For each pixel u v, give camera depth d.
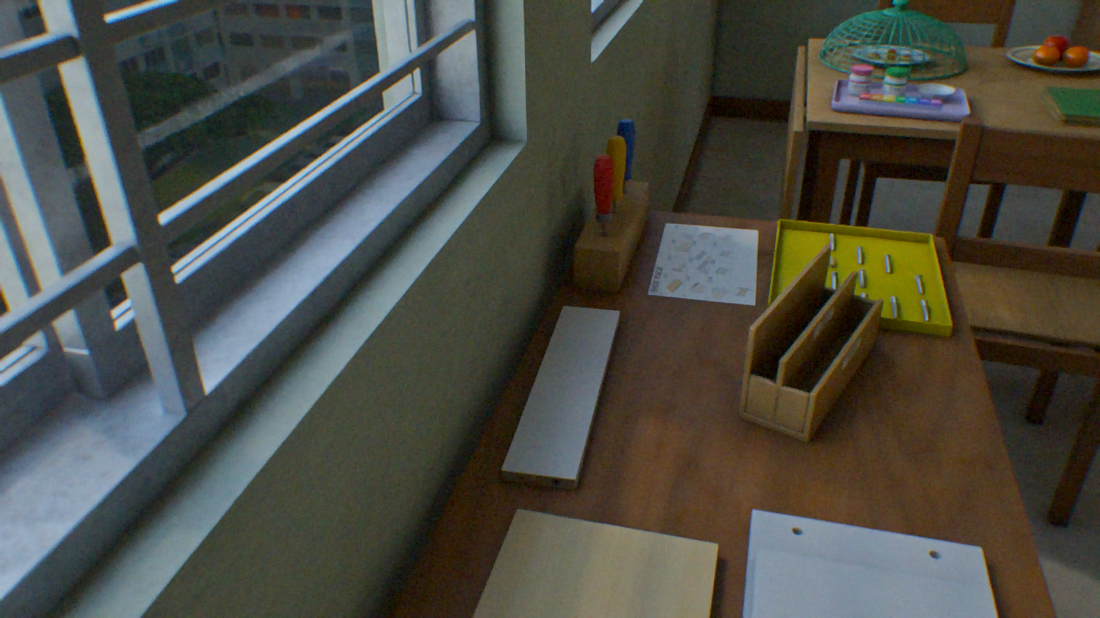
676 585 0.809
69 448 0.557
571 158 1.416
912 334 1.209
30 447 0.559
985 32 3.865
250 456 0.602
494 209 1.040
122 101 0.494
